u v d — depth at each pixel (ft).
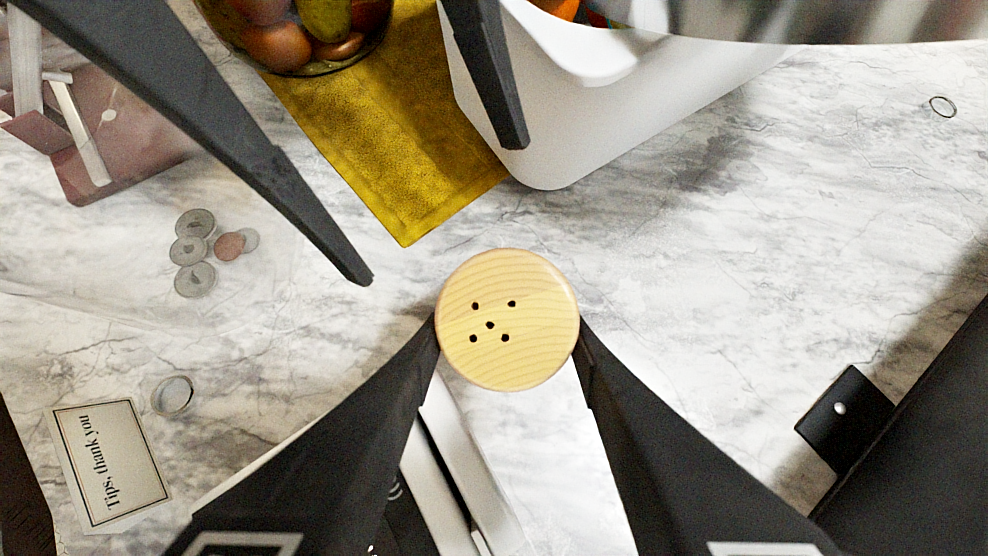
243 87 0.975
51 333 0.760
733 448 0.761
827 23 0.338
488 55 0.428
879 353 0.841
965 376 0.730
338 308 0.808
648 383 0.793
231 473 0.700
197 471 0.698
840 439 0.768
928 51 1.155
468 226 0.885
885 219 0.953
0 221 0.828
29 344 0.751
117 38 0.230
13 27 0.674
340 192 0.895
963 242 0.944
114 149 0.851
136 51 0.237
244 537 0.190
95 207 0.850
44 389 0.727
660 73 0.629
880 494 0.648
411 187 0.894
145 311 0.784
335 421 0.281
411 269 0.844
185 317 0.784
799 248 0.914
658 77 0.639
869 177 0.992
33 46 0.703
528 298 0.428
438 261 0.853
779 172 0.981
